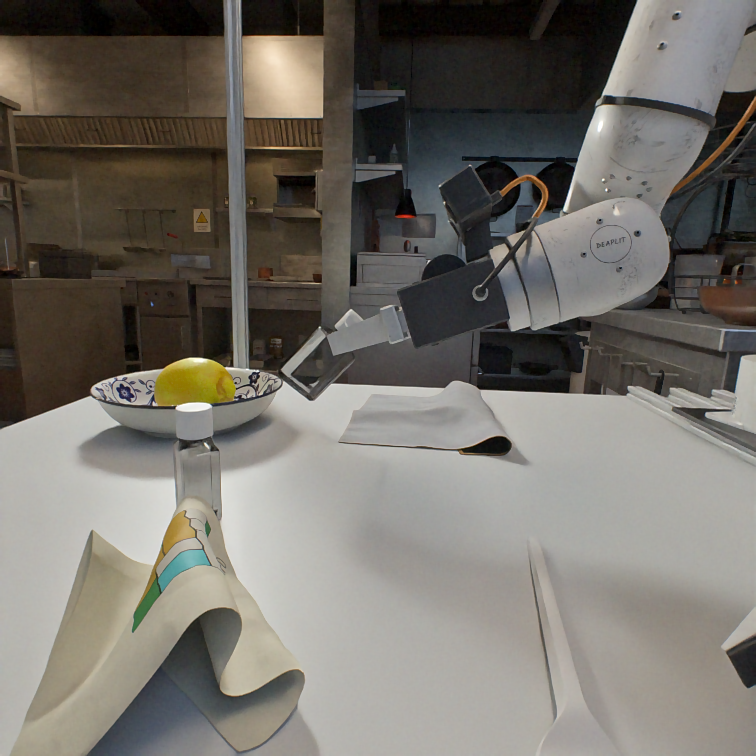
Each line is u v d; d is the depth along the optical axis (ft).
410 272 8.509
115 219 14.541
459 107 13.286
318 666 0.725
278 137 13.298
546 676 0.719
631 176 1.147
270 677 0.645
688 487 1.420
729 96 12.719
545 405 2.333
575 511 1.248
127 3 12.325
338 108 7.995
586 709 0.615
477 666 0.734
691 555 1.058
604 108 1.157
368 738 0.614
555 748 0.585
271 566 0.971
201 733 0.614
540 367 14.180
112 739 0.602
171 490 1.297
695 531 1.164
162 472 1.412
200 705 0.648
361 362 8.832
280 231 14.266
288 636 0.784
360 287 8.573
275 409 2.118
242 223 2.377
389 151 11.996
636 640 0.798
